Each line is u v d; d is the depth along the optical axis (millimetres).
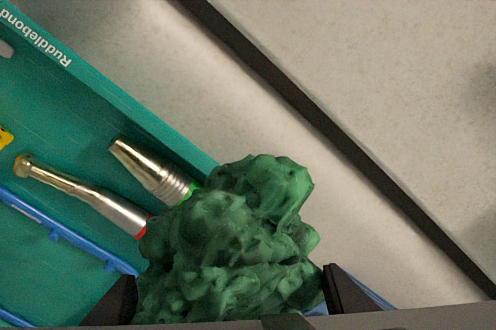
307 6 258
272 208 160
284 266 174
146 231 177
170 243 171
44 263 370
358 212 340
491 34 263
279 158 163
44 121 297
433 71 277
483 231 347
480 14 256
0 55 272
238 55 297
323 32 266
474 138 302
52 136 304
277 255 155
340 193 331
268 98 302
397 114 294
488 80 279
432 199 331
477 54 270
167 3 270
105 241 354
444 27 262
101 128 300
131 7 262
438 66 275
